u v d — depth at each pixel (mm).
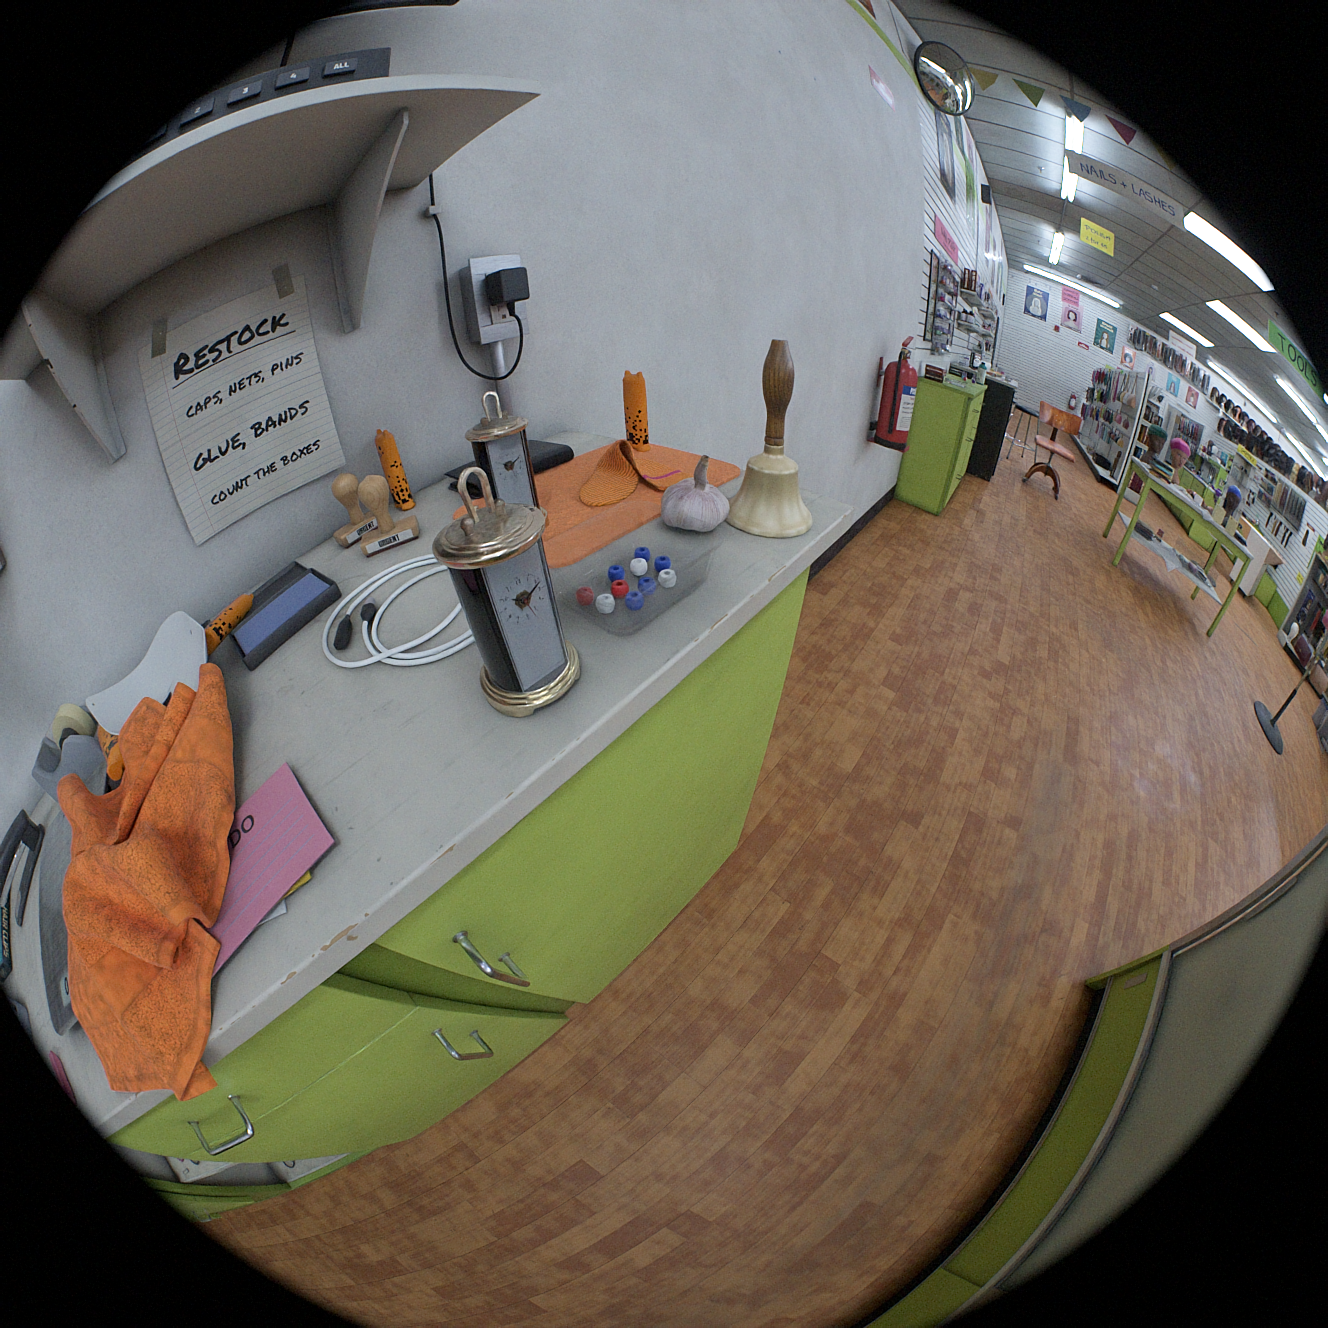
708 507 337
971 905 848
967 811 1040
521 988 400
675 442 820
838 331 1068
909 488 2364
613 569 310
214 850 150
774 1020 739
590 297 515
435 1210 342
